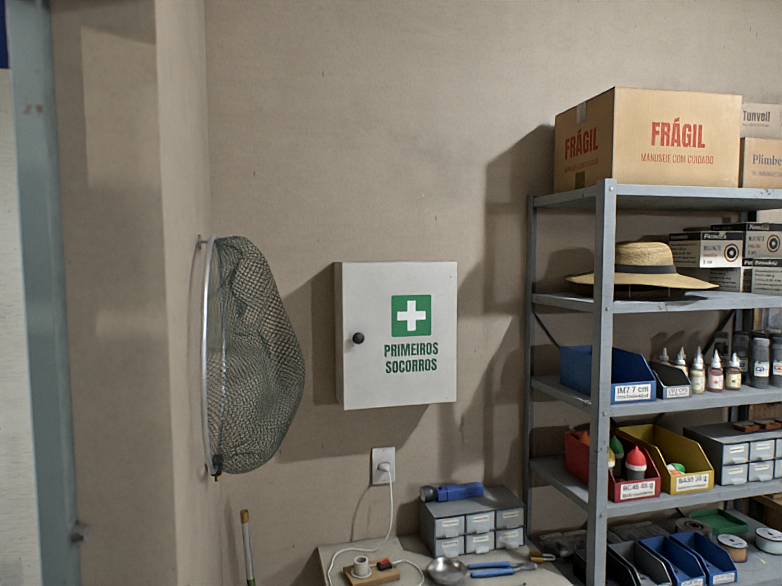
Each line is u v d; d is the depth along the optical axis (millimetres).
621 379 1610
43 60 617
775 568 1667
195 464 980
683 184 1472
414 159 1648
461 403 1752
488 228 1727
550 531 1876
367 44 1584
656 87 1844
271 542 1628
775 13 1945
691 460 1622
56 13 648
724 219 1960
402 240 1658
